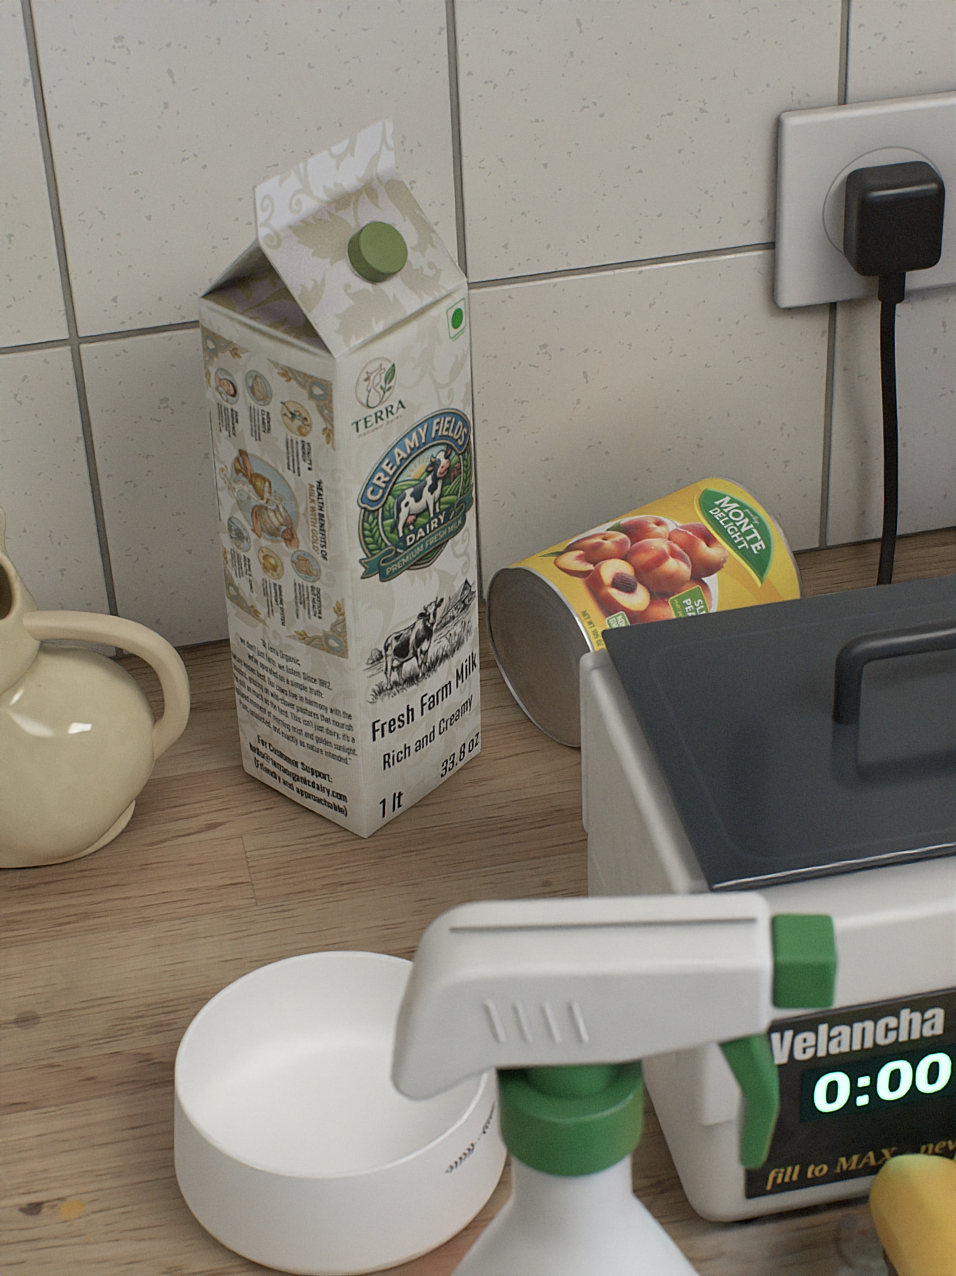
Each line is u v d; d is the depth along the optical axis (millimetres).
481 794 1032
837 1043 793
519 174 1019
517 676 1064
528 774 1040
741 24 1002
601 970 565
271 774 1029
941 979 789
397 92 988
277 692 994
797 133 1023
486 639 1113
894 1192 757
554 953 569
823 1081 801
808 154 1029
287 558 949
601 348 1071
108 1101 907
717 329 1077
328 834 1016
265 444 925
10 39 946
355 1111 891
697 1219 854
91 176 982
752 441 1113
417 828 1017
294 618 964
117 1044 929
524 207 1027
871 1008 788
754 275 1066
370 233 893
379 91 987
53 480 1054
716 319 1074
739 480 1123
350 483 916
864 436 1123
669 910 576
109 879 1000
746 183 1041
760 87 1018
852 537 1153
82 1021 939
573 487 1107
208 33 960
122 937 974
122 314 1018
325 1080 904
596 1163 595
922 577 1137
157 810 1032
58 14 944
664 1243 636
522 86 998
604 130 1015
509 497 1104
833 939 570
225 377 926
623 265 1053
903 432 1126
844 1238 846
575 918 577
